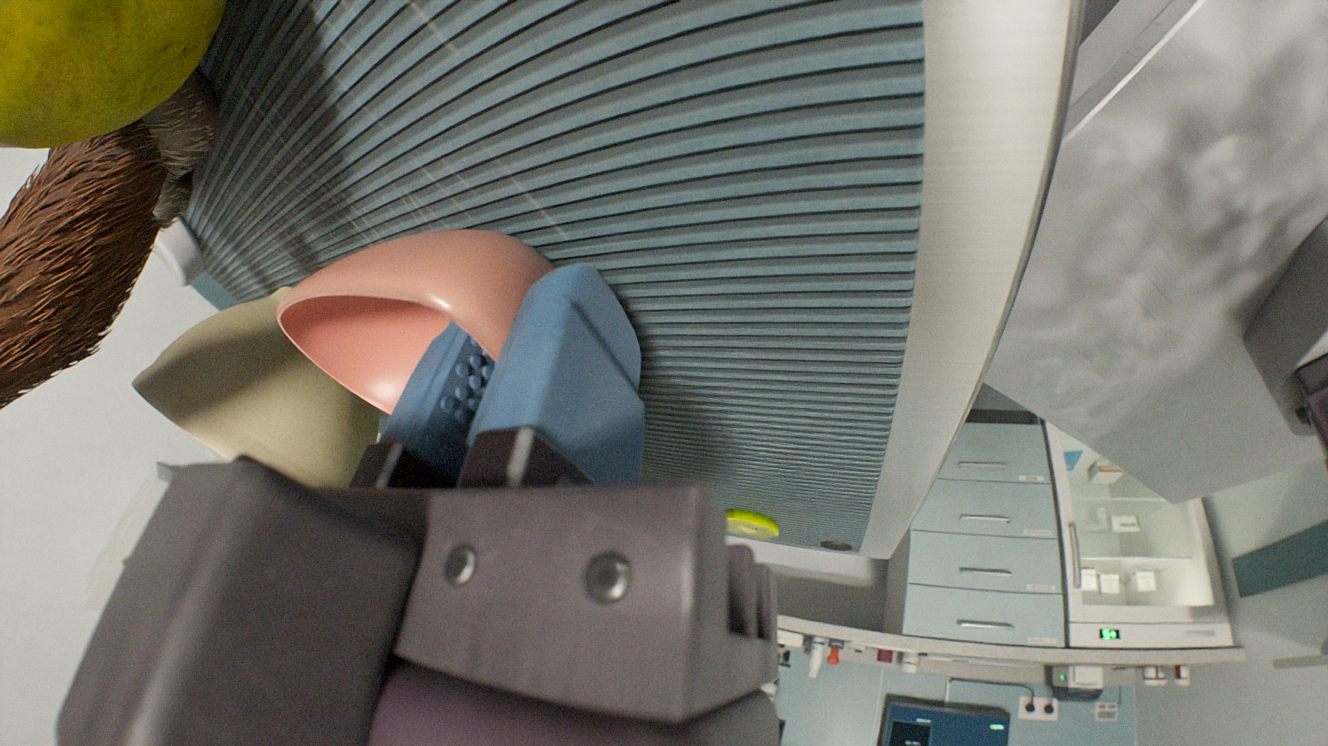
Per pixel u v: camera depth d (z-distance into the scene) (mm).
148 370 137
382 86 84
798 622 1093
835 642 1076
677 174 87
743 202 88
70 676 456
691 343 136
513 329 75
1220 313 146
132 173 73
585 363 75
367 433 225
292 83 87
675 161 84
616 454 80
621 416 86
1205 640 564
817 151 73
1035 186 64
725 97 70
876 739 1154
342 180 118
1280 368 116
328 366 146
